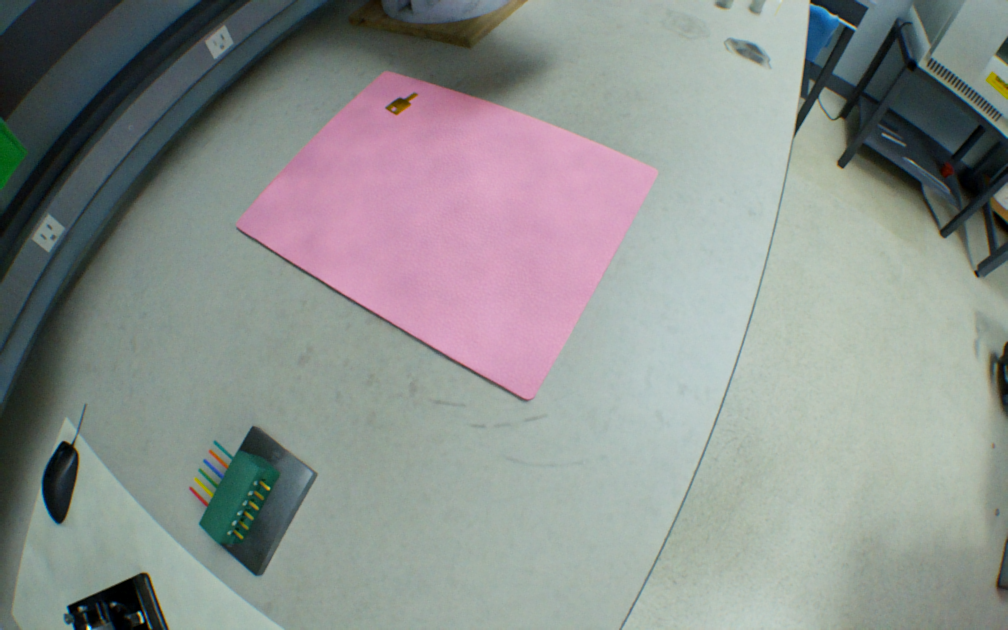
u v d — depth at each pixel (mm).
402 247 389
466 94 473
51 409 324
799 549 1045
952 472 1096
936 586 948
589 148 434
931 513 1049
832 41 1585
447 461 325
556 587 291
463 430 334
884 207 1518
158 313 369
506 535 305
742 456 1154
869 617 942
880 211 1508
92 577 262
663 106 470
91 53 295
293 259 385
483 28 507
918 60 1001
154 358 351
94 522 284
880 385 1226
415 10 495
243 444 313
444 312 365
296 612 276
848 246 1430
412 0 484
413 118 452
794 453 1152
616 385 348
